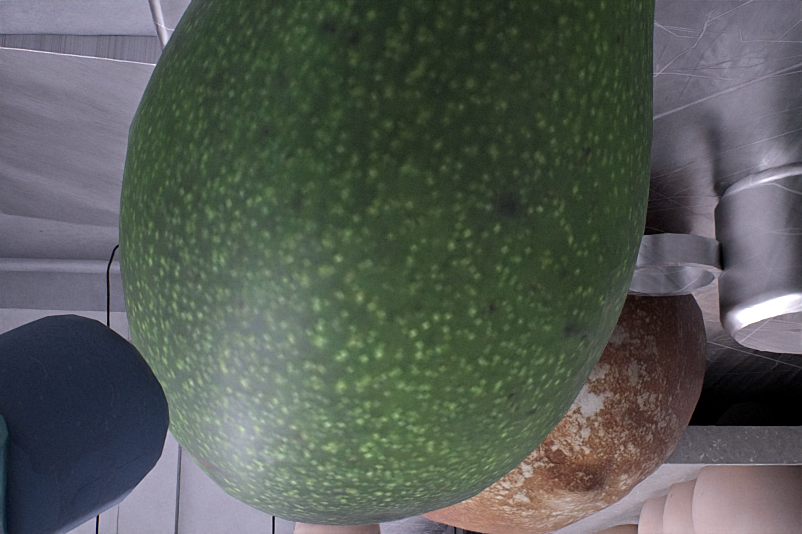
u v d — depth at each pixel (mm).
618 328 310
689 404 329
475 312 142
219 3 146
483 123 137
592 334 156
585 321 152
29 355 109
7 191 2828
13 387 105
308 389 145
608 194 148
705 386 480
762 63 227
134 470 114
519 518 330
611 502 337
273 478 156
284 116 138
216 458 159
